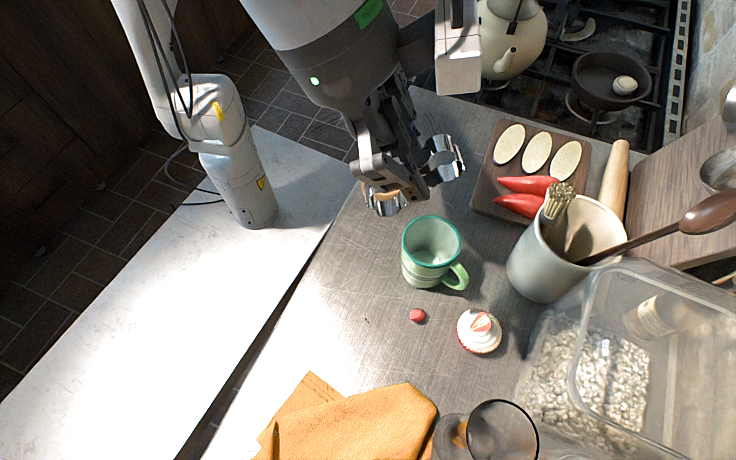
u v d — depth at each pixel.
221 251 0.770
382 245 0.695
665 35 1.000
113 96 1.629
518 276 0.626
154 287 0.733
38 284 1.608
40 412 0.631
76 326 0.698
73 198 1.626
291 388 0.582
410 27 0.244
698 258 0.537
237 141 0.574
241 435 0.552
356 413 0.556
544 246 0.528
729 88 0.748
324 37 0.210
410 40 0.236
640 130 0.883
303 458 0.533
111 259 1.664
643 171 0.737
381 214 0.378
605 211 0.558
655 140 0.847
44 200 1.481
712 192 0.499
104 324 0.700
